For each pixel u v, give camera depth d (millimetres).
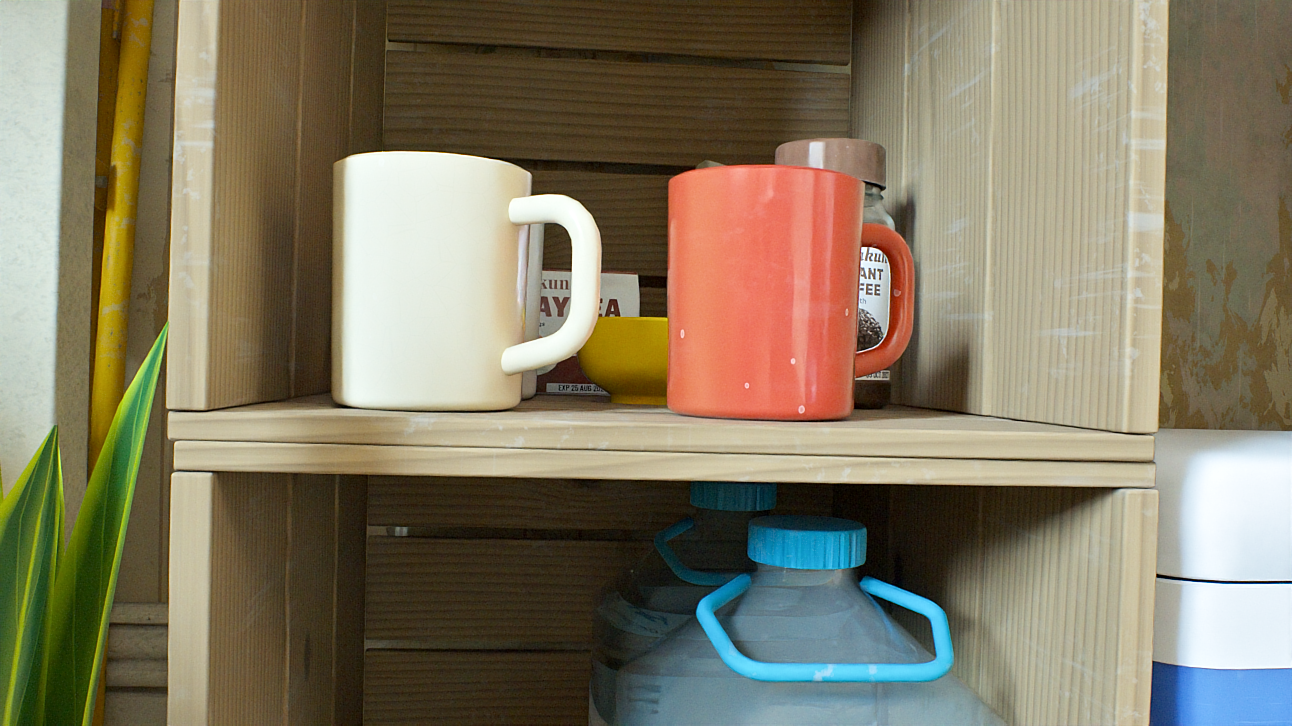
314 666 565
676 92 765
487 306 421
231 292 396
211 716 373
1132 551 402
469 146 754
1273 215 865
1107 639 411
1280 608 443
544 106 758
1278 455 462
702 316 427
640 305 765
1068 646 440
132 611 775
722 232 421
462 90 753
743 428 389
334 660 630
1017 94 498
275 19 446
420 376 411
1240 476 446
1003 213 511
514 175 429
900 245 479
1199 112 858
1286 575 444
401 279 410
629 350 548
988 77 532
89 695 259
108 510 285
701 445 387
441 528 805
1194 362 859
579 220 414
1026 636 477
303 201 510
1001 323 510
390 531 802
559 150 759
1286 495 445
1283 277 866
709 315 424
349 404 422
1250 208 863
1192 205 858
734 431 388
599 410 484
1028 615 476
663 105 765
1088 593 426
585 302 413
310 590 550
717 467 389
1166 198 856
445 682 754
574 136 760
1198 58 857
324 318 569
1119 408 402
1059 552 450
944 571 573
